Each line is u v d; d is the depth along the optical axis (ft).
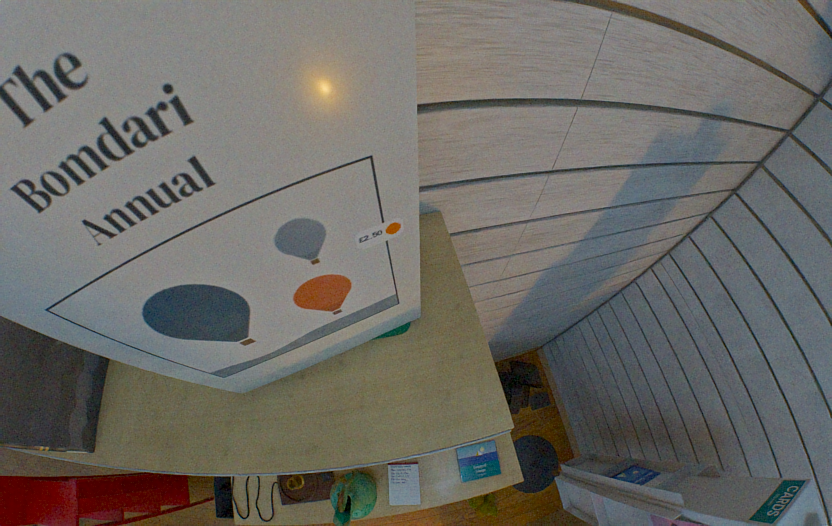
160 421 0.645
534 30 0.551
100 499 1.931
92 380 0.641
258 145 0.232
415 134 0.310
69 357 0.571
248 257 0.336
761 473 1.175
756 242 1.390
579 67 0.651
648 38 0.561
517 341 4.288
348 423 0.684
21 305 0.170
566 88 0.712
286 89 0.204
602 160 1.024
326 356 0.764
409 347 0.805
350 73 0.219
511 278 1.902
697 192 1.438
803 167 0.921
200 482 4.255
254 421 0.675
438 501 2.371
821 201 0.843
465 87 0.677
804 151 0.887
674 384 2.348
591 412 4.024
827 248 0.841
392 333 0.821
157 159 0.185
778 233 1.196
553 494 4.203
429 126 0.769
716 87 0.710
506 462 2.565
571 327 4.561
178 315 0.345
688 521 1.048
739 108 0.807
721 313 1.777
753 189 1.341
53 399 0.467
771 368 1.286
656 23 0.544
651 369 2.710
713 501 0.997
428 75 0.631
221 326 0.420
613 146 0.959
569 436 4.748
